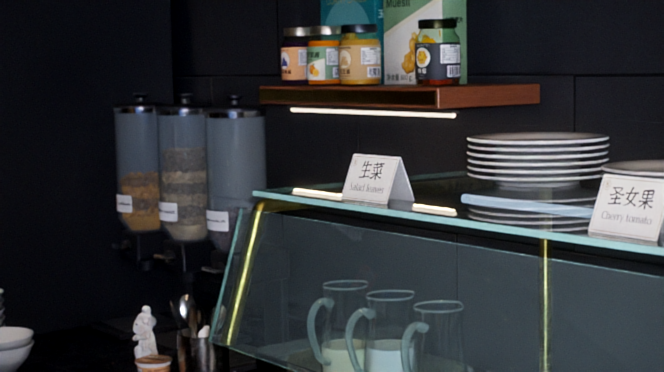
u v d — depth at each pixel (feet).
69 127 9.661
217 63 9.777
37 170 9.529
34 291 9.587
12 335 8.565
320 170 8.718
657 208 3.805
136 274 10.111
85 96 9.723
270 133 9.215
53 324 9.704
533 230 4.090
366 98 6.905
